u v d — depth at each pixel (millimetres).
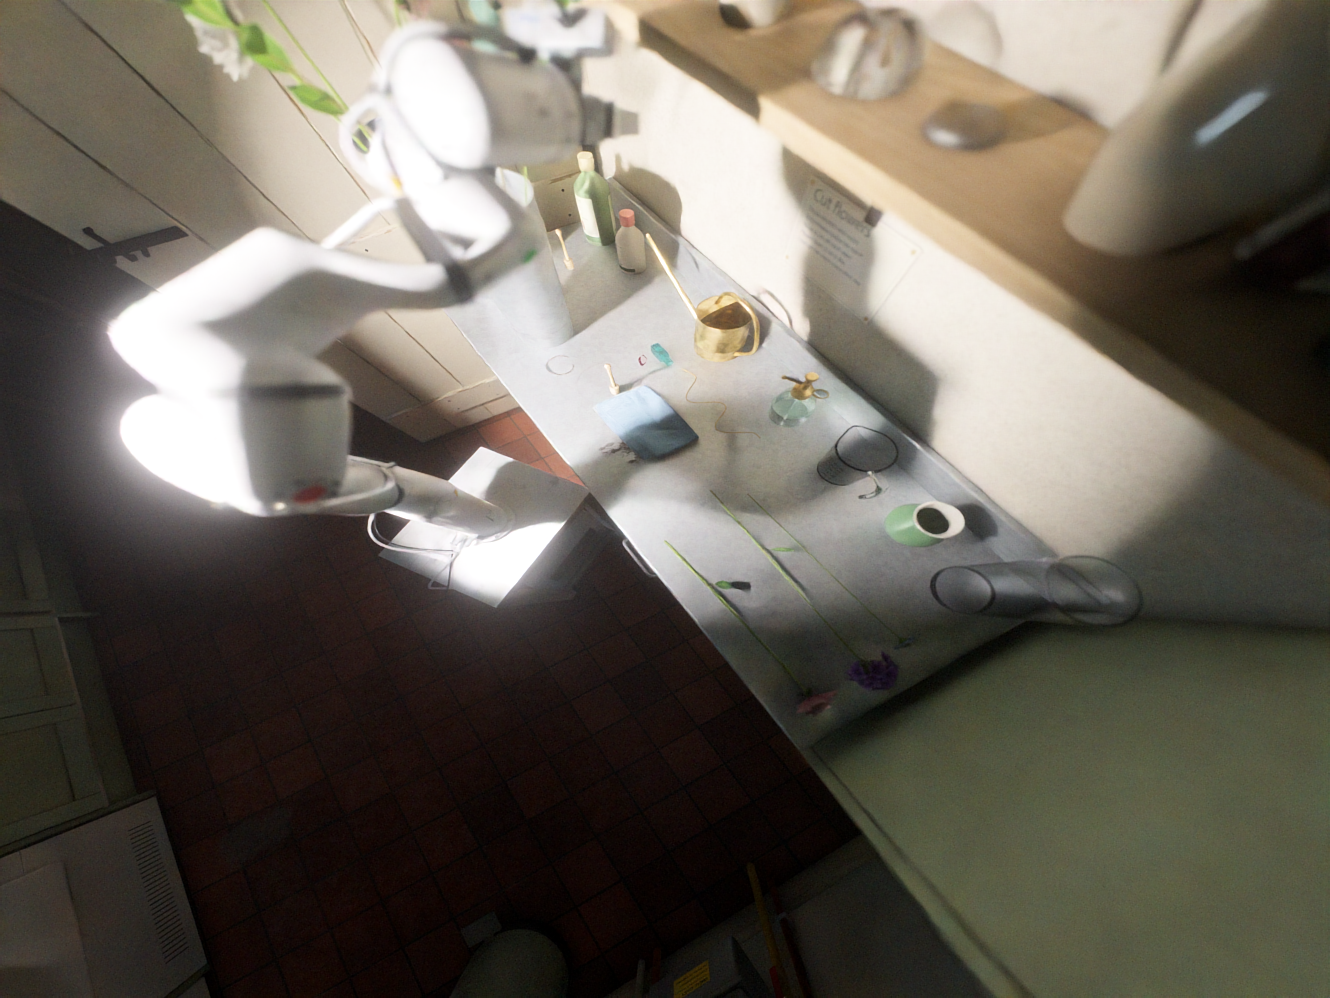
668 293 978
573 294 979
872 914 1038
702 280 941
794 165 586
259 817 1324
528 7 294
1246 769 341
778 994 844
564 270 1007
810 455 824
